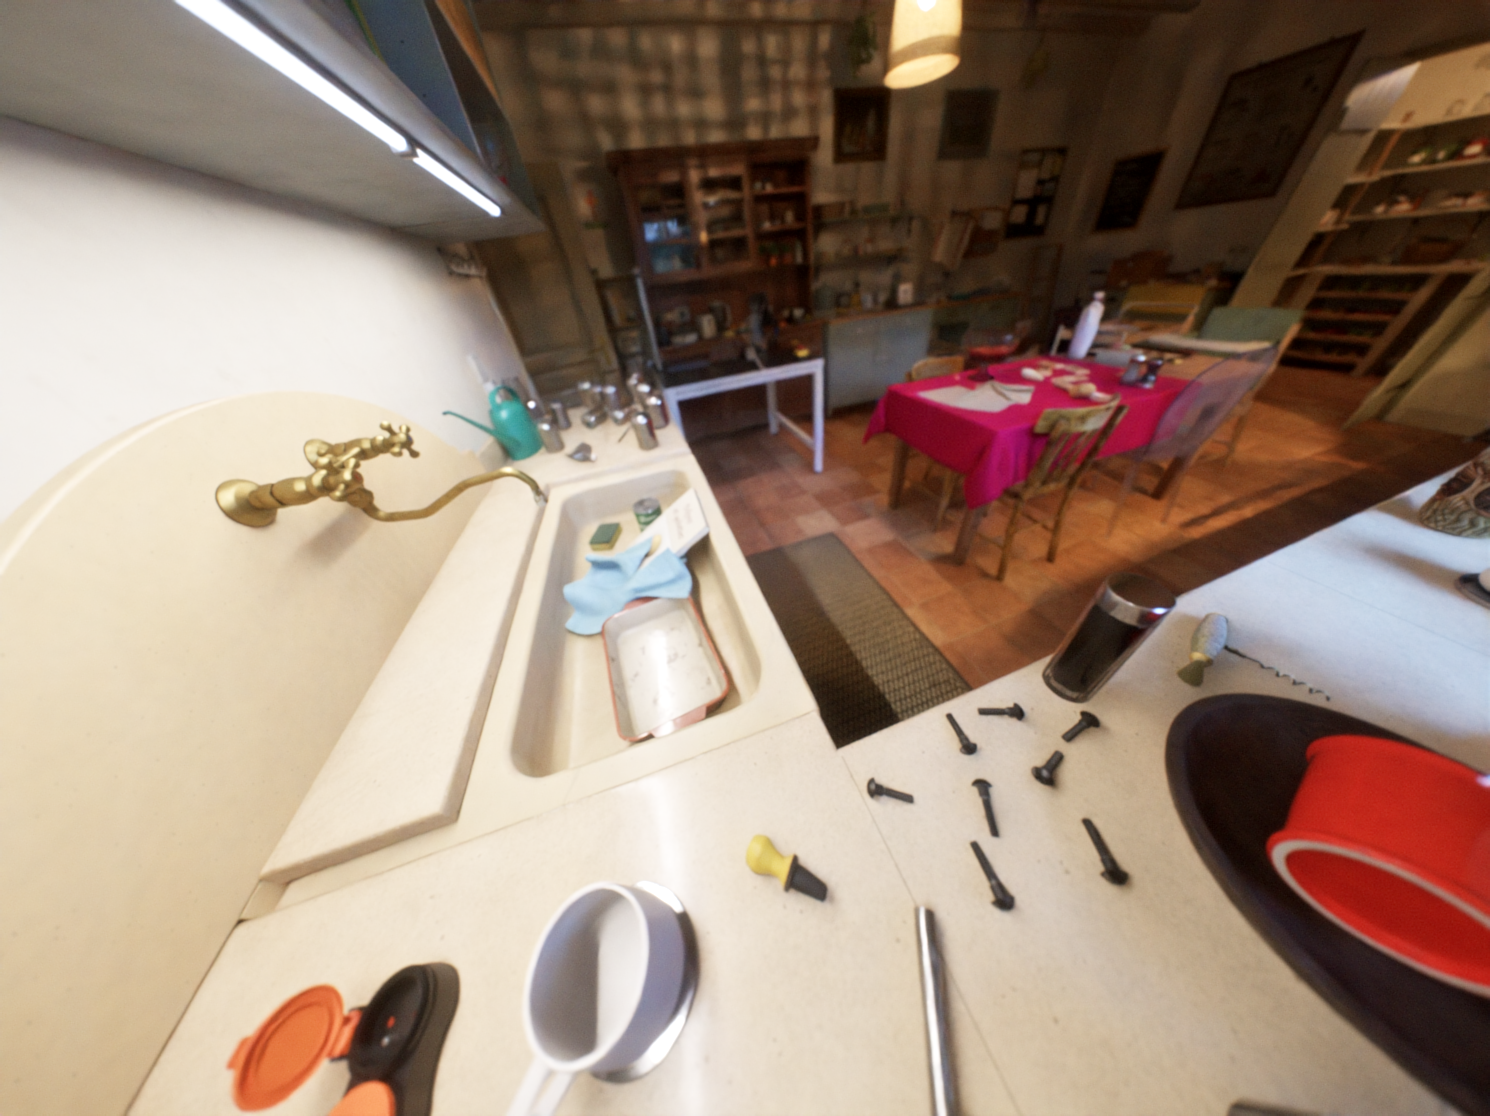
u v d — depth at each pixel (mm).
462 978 274
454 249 1297
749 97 2589
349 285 719
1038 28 2721
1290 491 1930
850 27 2534
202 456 384
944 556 1854
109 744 272
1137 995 230
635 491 1074
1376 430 2337
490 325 1466
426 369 923
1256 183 2639
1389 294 2828
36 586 258
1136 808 309
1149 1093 202
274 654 403
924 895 284
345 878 351
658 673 647
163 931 271
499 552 749
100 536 296
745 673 626
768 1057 230
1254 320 1853
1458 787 215
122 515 313
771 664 500
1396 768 231
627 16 2095
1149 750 342
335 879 351
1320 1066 200
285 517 456
